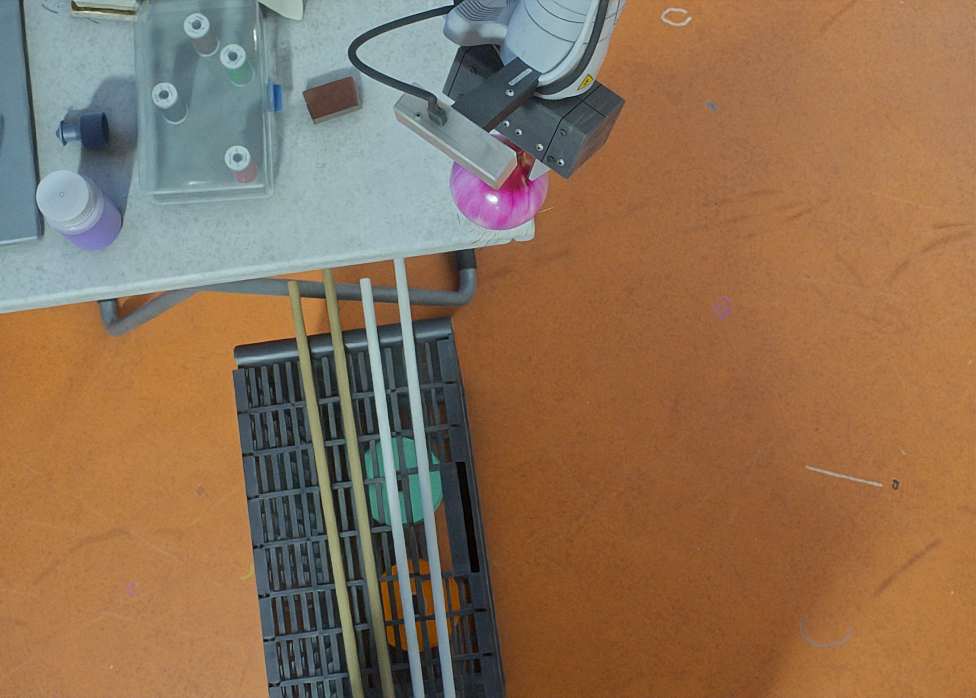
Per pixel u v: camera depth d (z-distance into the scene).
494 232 1.512
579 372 2.188
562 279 2.210
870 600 2.130
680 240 2.217
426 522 1.582
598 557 2.144
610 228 2.222
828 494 2.155
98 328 2.207
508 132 1.308
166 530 2.158
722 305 2.201
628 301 2.204
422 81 1.538
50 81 1.541
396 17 1.549
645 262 2.213
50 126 1.533
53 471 2.174
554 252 2.217
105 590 2.145
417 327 1.626
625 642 2.125
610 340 2.195
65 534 2.159
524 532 2.151
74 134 1.508
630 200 2.228
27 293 1.505
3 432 2.184
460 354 2.194
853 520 2.148
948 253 2.209
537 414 2.178
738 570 2.139
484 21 1.267
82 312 2.211
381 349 1.631
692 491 2.158
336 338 1.614
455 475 1.599
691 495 2.157
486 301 2.206
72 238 1.453
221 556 2.151
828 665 2.116
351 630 1.566
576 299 2.205
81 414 2.187
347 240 1.512
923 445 2.164
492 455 2.170
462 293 2.170
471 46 1.297
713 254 2.213
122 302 2.213
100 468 2.174
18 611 2.142
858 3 2.273
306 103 1.518
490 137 1.185
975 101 2.246
